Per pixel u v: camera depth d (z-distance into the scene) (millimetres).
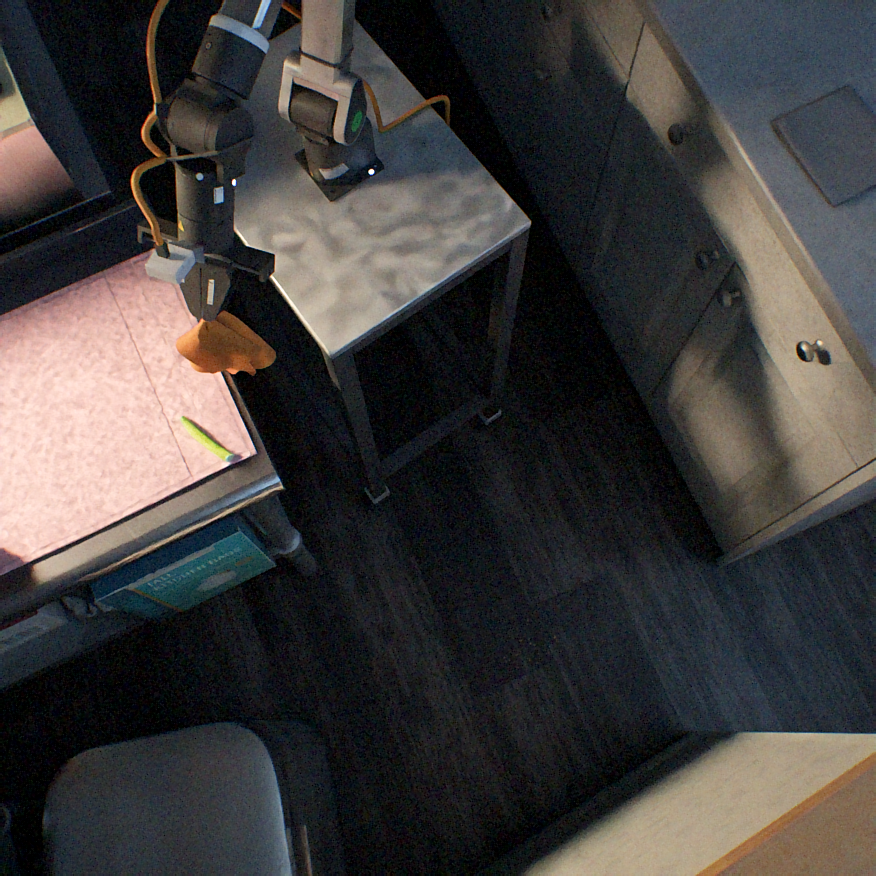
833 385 1246
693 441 1830
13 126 1078
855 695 1856
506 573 1946
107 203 1271
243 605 1938
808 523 1742
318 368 2098
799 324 1267
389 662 1896
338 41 1041
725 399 1588
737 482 1682
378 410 2064
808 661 1878
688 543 1957
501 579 1943
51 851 1234
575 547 1960
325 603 1935
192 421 1185
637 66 1420
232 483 1163
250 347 1078
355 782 1827
